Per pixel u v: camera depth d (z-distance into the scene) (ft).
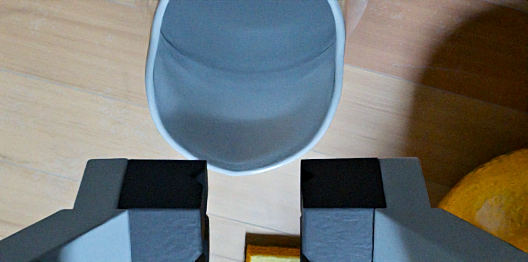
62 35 1.730
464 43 1.729
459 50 1.734
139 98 1.770
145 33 1.728
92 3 1.709
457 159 1.808
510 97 1.764
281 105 1.457
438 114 1.777
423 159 1.808
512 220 1.562
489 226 1.575
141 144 1.802
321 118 1.408
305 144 1.408
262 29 1.697
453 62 1.742
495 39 1.726
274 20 1.695
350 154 1.806
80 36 1.730
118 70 1.752
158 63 1.420
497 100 1.766
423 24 1.718
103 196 0.522
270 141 1.437
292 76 1.533
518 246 1.547
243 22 1.697
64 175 1.825
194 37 1.679
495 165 1.649
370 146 1.800
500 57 1.738
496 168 1.639
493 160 1.675
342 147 1.801
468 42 1.729
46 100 1.773
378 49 1.735
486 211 1.588
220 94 1.479
